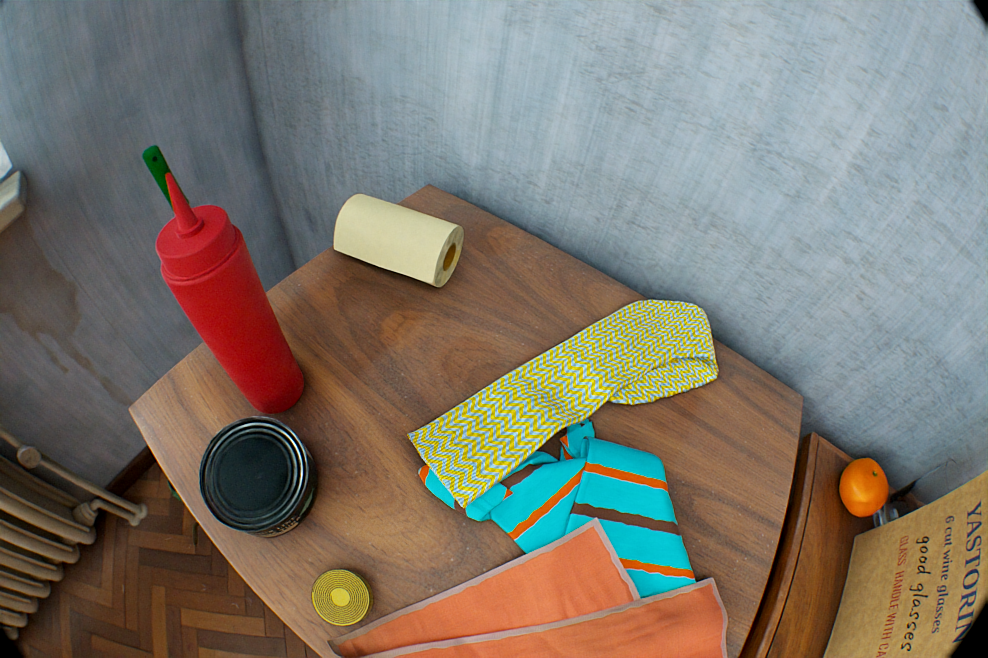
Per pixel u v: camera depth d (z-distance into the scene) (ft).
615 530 0.811
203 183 2.323
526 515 0.850
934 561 0.465
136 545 2.331
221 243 0.577
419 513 0.844
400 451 0.936
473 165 1.589
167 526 2.544
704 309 1.344
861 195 0.761
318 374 1.042
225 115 2.183
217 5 1.628
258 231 3.012
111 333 2.111
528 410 0.990
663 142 1.077
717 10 0.731
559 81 1.146
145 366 2.510
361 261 1.336
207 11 1.601
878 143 0.650
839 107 0.678
